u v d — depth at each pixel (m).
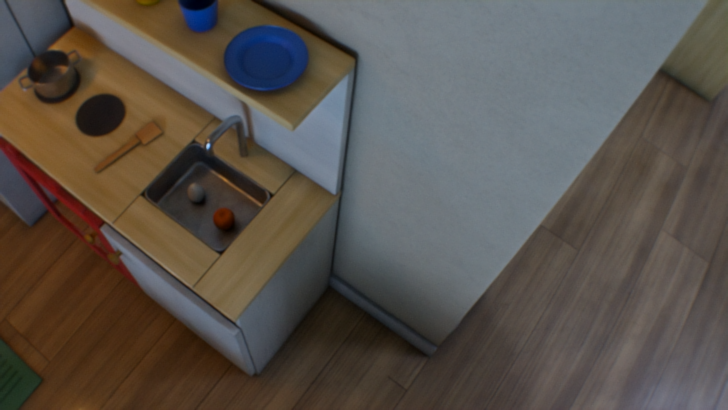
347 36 0.771
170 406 1.450
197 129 1.148
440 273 1.140
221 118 1.149
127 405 1.446
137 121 1.152
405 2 0.657
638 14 0.480
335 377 1.492
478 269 1.033
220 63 0.768
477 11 0.601
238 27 0.794
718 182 1.759
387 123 0.871
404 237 1.121
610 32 0.515
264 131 1.076
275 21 0.799
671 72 1.912
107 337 1.511
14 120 1.149
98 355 1.492
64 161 1.114
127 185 1.096
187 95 1.164
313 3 0.759
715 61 1.758
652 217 1.698
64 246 1.605
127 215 1.072
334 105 0.866
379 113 0.864
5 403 1.425
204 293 1.020
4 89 1.180
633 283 1.613
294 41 0.771
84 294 1.554
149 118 1.156
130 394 1.457
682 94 1.895
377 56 0.765
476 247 0.981
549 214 1.688
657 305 1.589
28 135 1.136
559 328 1.556
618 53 0.527
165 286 1.172
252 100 0.747
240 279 1.032
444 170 0.871
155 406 1.448
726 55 1.713
